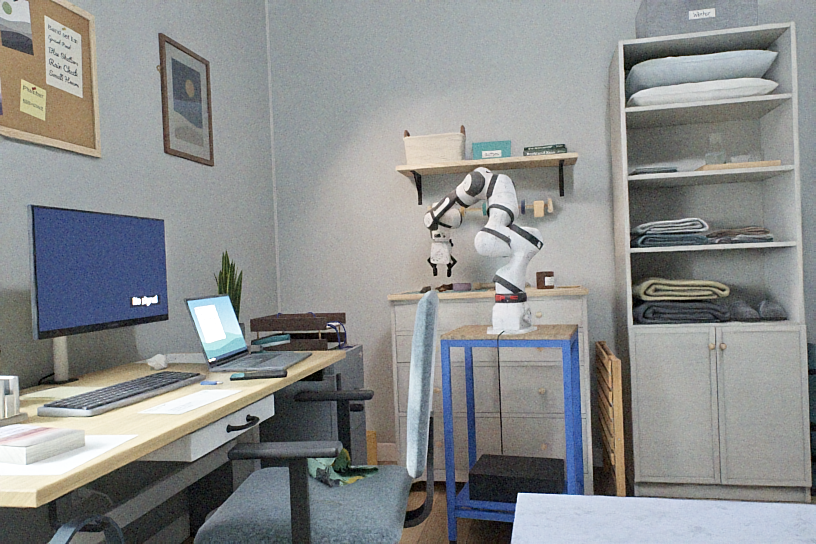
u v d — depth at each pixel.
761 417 2.625
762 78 2.922
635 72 2.759
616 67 2.814
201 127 2.730
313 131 3.448
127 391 1.487
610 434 2.559
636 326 2.730
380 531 1.360
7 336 1.717
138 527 2.230
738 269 3.003
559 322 2.750
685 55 2.900
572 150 3.172
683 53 2.870
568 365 2.179
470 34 3.264
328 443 1.315
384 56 3.359
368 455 2.946
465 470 2.847
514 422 2.798
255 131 3.270
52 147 1.898
